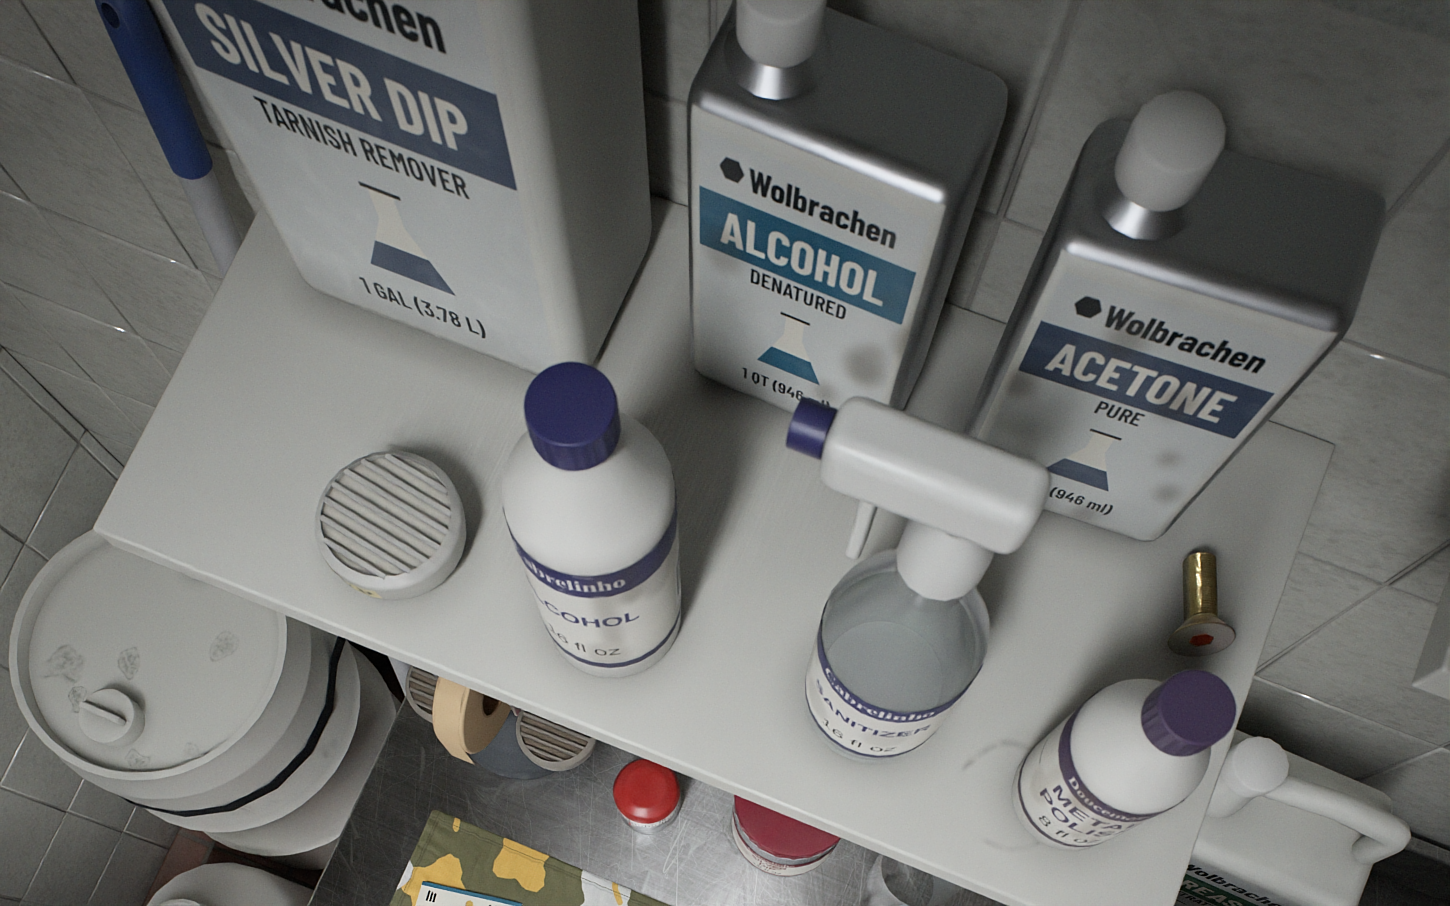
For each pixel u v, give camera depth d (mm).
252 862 1849
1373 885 962
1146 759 393
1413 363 475
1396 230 420
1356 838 742
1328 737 812
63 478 1298
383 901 965
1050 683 513
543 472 367
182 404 538
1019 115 435
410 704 911
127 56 584
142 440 535
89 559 1292
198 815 1363
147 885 1827
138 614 1281
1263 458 530
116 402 1171
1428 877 922
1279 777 685
